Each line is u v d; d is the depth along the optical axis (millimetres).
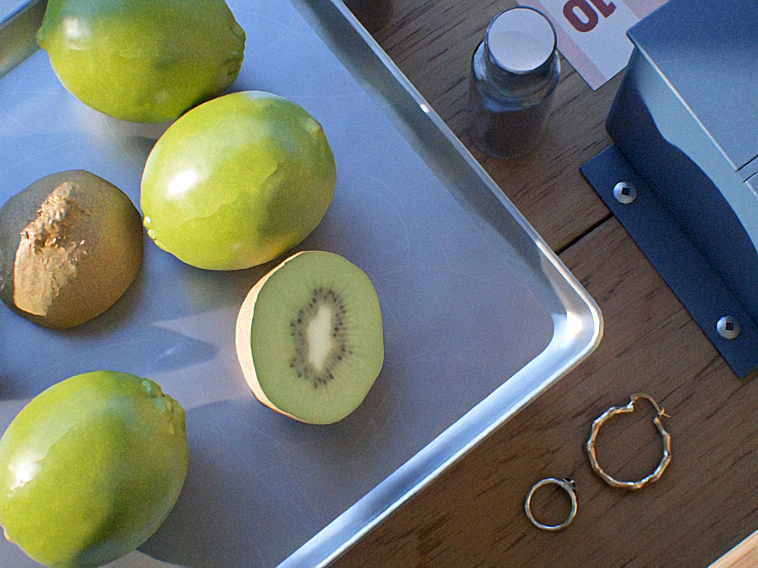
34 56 683
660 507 733
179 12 625
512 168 763
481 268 665
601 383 743
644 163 740
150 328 661
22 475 594
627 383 743
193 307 663
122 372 658
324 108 678
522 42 671
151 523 610
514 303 662
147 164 635
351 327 633
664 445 735
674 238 753
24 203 640
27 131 677
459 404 654
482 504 733
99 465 592
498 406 651
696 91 649
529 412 741
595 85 770
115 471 594
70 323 657
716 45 653
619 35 775
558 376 641
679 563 728
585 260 754
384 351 659
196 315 662
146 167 635
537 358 657
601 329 645
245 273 665
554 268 652
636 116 711
